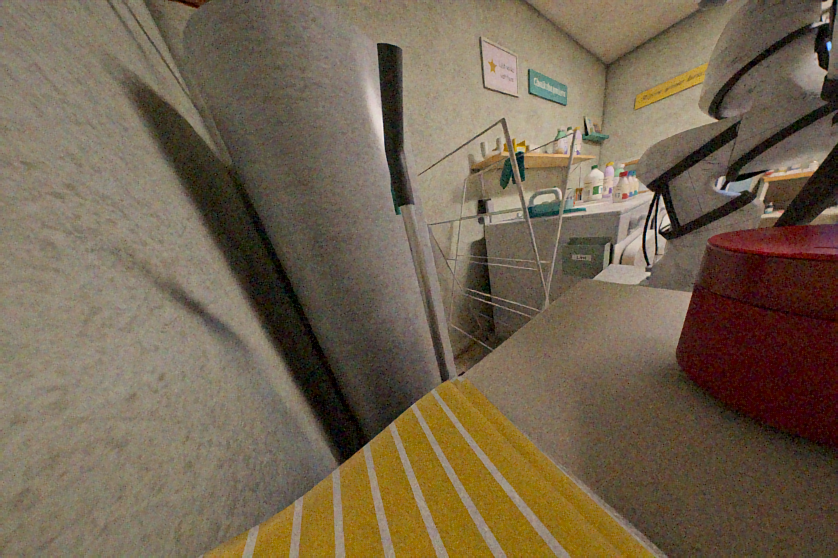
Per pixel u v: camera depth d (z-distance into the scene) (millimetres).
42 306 128
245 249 518
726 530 91
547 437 139
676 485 107
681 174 381
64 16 235
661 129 1973
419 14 905
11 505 93
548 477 97
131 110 288
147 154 285
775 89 305
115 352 156
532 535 80
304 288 450
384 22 827
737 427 125
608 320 248
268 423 319
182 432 182
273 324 507
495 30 1174
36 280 129
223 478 205
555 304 308
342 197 381
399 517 93
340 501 102
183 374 206
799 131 285
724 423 128
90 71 241
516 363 209
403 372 535
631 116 2107
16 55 169
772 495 98
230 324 322
